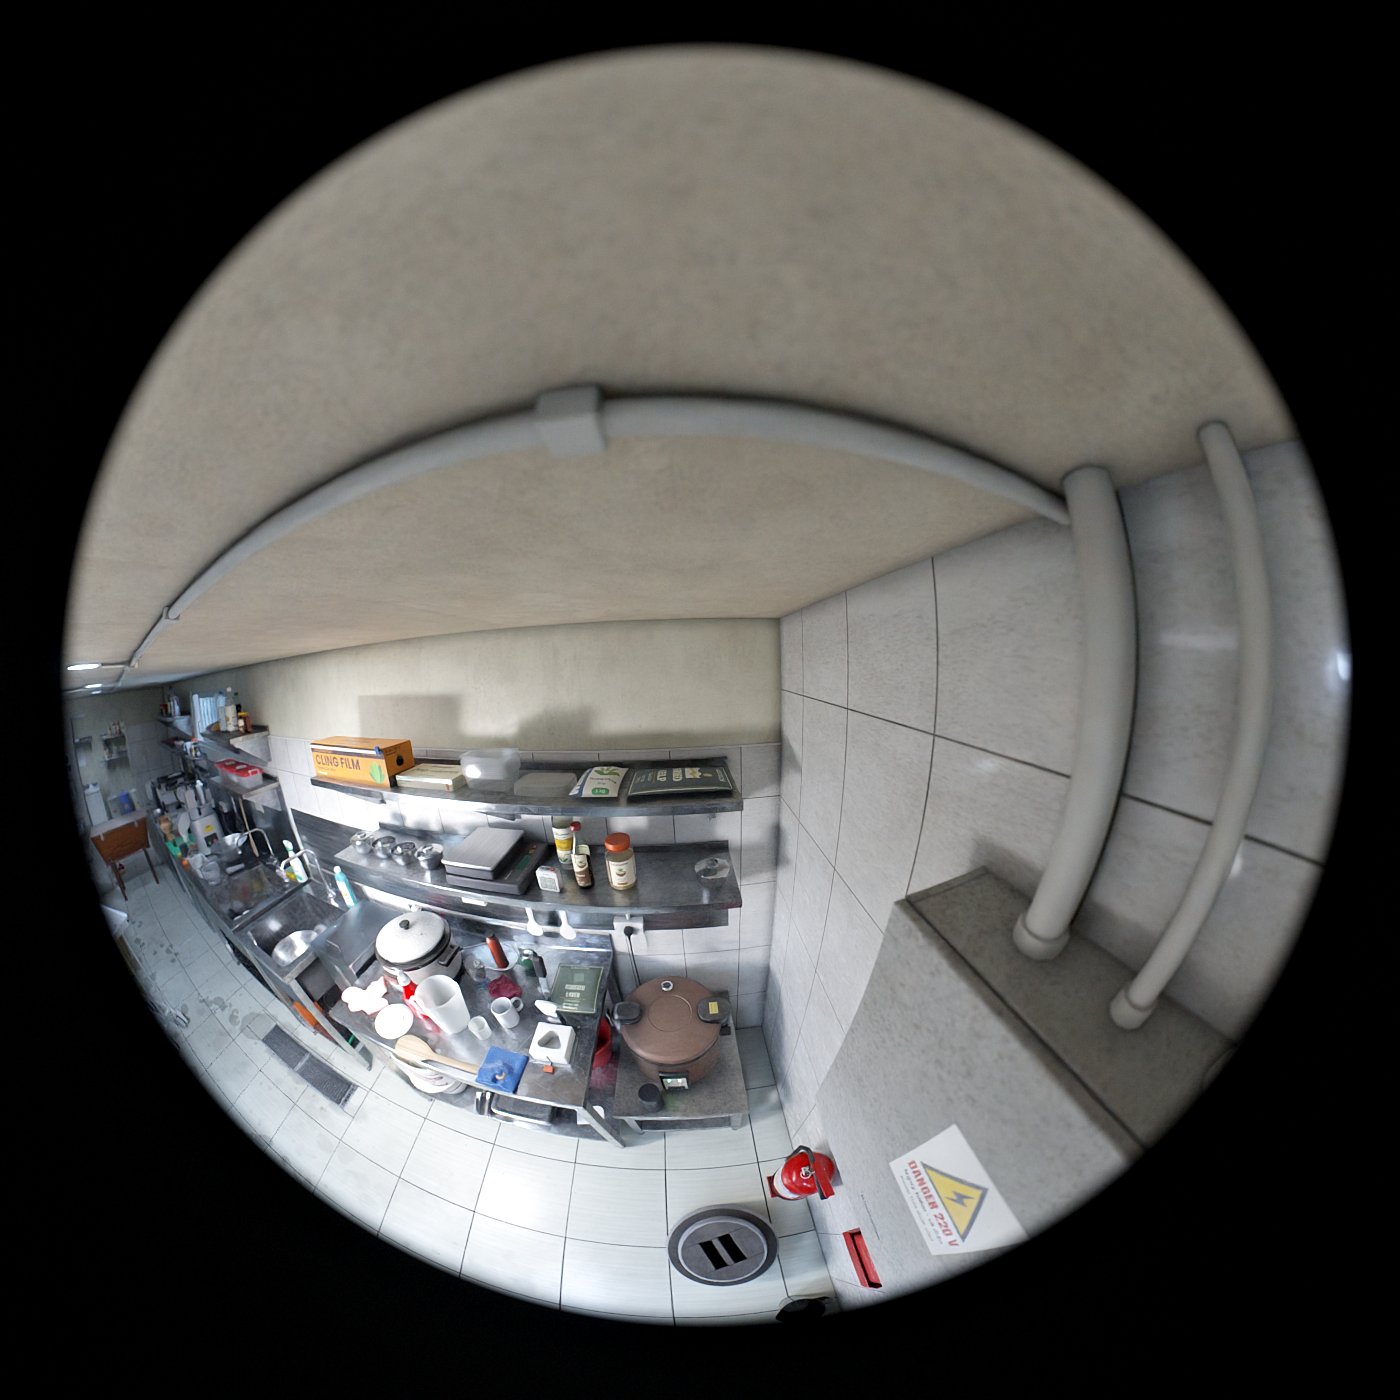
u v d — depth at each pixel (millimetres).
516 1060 507
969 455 135
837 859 642
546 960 977
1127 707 107
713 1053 739
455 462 123
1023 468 135
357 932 718
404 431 100
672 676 1035
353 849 756
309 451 74
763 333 85
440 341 60
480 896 736
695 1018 806
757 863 1115
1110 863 119
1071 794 141
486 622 798
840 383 110
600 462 178
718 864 878
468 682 973
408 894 1000
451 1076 370
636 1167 404
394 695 943
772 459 183
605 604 697
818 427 128
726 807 773
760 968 1172
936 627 363
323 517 136
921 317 61
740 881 1116
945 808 342
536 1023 674
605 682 1017
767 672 1061
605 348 90
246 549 92
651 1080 693
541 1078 471
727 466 193
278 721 859
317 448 76
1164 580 85
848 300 63
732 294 67
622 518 270
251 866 669
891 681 472
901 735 447
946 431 127
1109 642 114
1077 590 167
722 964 1151
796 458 180
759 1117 673
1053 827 186
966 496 193
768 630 1050
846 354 91
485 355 76
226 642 307
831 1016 546
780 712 1076
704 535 324
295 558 167
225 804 766
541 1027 630
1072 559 166
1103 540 106
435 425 106
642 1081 685
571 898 790
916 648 407
